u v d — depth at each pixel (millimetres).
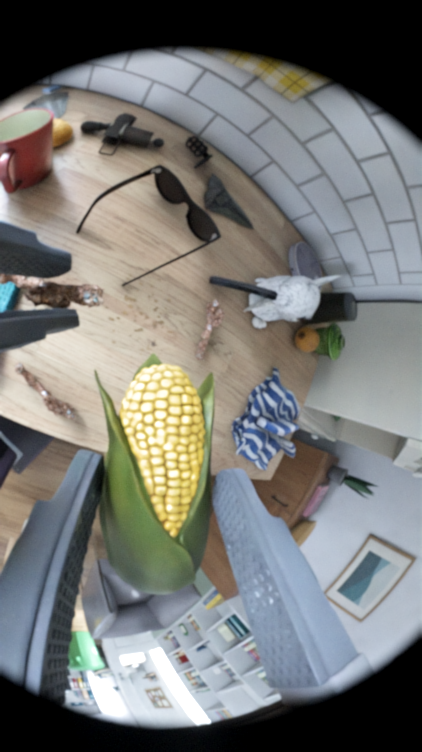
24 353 177
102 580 755
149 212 204
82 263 186
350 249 299
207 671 554
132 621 768
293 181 221
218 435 332
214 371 303
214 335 291
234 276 288
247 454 363
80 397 219
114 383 236
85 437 230
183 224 230
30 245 57
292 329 381
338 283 429
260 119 108
